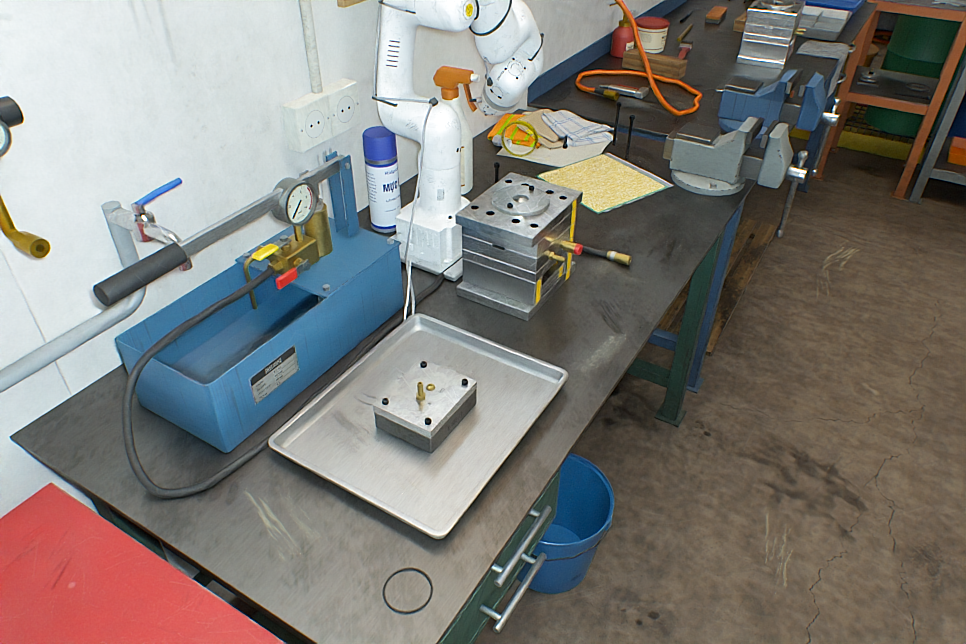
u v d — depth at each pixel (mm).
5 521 884
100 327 1063
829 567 1833
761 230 3094
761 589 1782
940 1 3042
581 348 1193
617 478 2058
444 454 1000
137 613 789
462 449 1008
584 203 1590
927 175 3311
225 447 995
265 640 766
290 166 1335
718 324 2564
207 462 990
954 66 3047
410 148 1648
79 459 993
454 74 1473
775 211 3322
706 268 1890
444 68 1481
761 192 3471
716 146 1600
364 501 940
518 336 1217
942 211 3334
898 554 1865
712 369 2438
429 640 790
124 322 1132
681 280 1355
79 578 823
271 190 1313
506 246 1211
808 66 2353
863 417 2261
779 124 1578
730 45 2528
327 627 801
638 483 2044
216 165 1187
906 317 2680
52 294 1013
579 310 1277
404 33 1259
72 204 995
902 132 3723
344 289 1109
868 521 1946
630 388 2359
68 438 1024
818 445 2165
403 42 1269
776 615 1727
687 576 1809
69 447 1010
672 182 1679
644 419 2247
